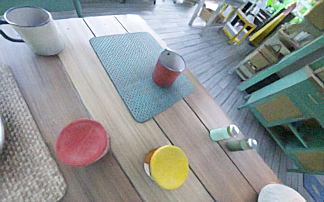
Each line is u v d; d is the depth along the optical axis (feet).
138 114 0.926
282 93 3.664
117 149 0.768
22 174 0.531
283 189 0.808
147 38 1.432
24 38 0.716
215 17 7.074
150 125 0.933
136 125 0.893
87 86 0.892
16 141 0.579
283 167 4.687
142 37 1.406
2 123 0.554
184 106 1.146
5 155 0.537
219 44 8.175
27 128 0.624
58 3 1.569
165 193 0.741
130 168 0.742
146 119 0.931
